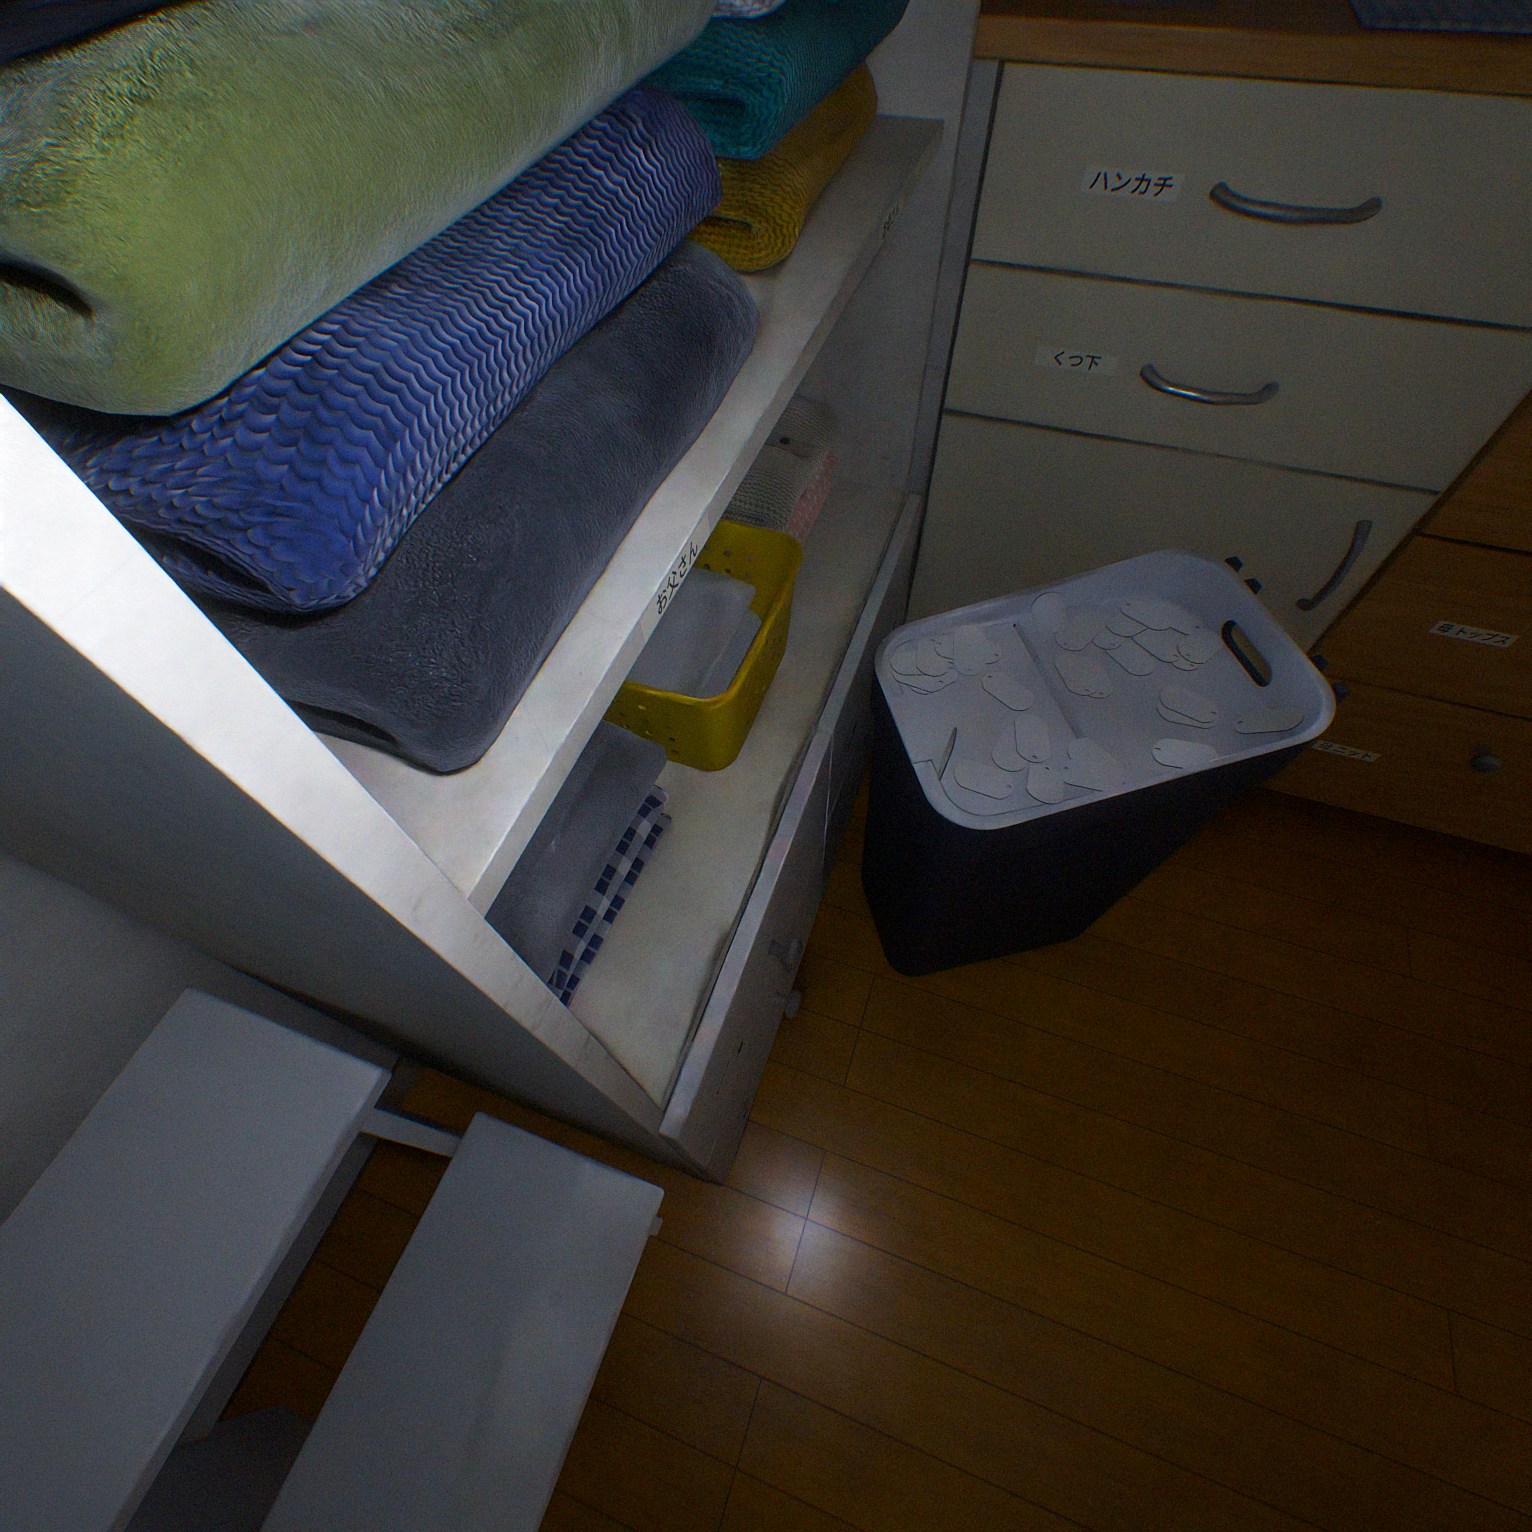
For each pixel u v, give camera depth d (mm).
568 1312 631
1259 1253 827
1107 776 607
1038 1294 813
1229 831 1114
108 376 137
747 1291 823
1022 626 717
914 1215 858
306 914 224
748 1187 879
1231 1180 866
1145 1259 827
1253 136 553
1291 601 841
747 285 436
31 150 114
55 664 108
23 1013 492
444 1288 643
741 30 361
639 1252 655
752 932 578
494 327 210
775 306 422
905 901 807
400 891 177
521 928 449
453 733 218
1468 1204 846
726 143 379
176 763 130
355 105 151
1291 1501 718
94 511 96
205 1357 438
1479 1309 793
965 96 565
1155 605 725
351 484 172
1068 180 610
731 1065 636
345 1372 614
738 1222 860
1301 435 702
